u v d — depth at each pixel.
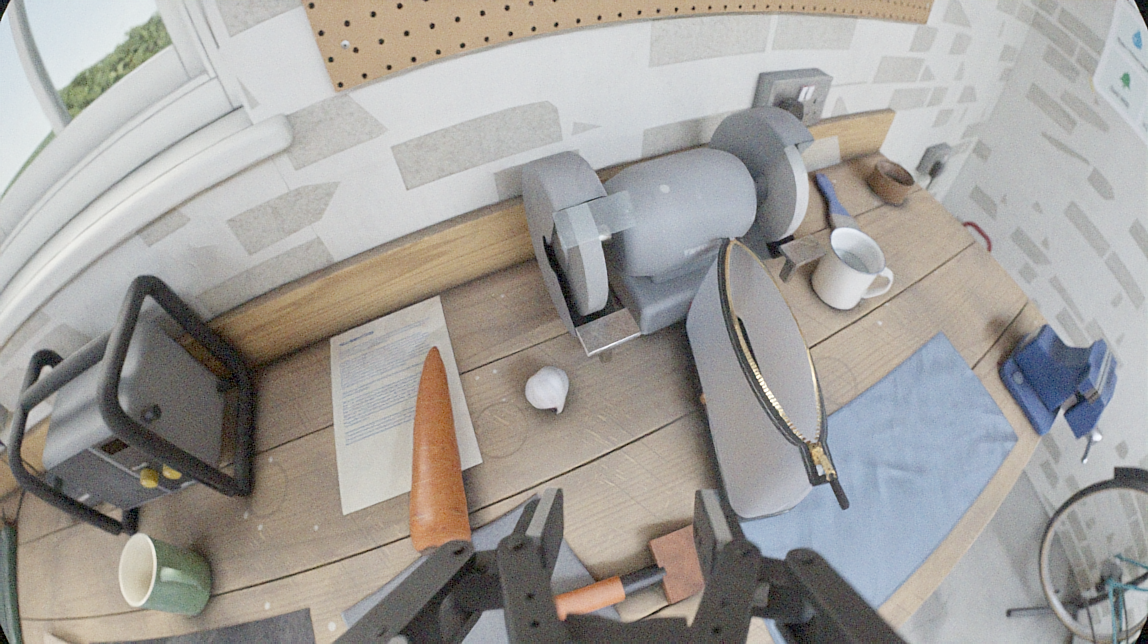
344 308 0.513
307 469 0.424
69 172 0.261
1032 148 0.822
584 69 0.437
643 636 0.079
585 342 0.391
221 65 0.312
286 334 0.496
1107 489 0.505
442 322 0.539
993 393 0.420
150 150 0.321
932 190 1.147
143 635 0.279
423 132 0.416
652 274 0.447
